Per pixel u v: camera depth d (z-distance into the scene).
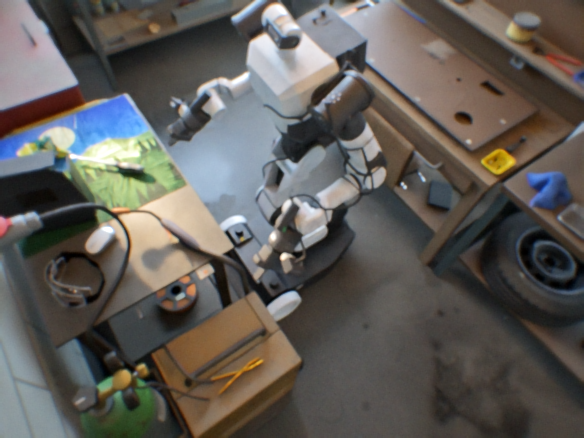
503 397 1.980
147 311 1.875
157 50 3.212
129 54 3.167
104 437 1.005
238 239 2.115
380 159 1.222
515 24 1.728
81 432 1.212
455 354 2.076
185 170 2.601
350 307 2.176
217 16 3.003
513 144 1.752
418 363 2.041
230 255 2.299
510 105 1.844
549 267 1.946
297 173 1.492
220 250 1.368
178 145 2.708
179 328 1.842
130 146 1.581
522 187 1.573
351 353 2.048
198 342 1.389
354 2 3.727
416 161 2.288
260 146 2.745
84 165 1.520
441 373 2.022
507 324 2.176
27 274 1.286
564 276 1.904
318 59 1.106
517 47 1.756
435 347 2.088
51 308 1.233
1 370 0.955
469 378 2.017
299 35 1.027
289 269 1.202
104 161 1.538
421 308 2.196
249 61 1.177
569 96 1.822
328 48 1.121
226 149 2.714
